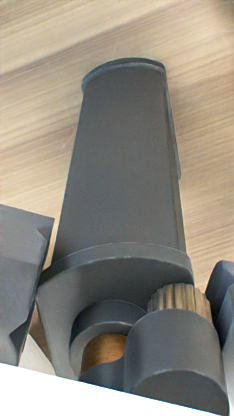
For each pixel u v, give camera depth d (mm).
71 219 96
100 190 100
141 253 82
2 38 150
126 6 146
